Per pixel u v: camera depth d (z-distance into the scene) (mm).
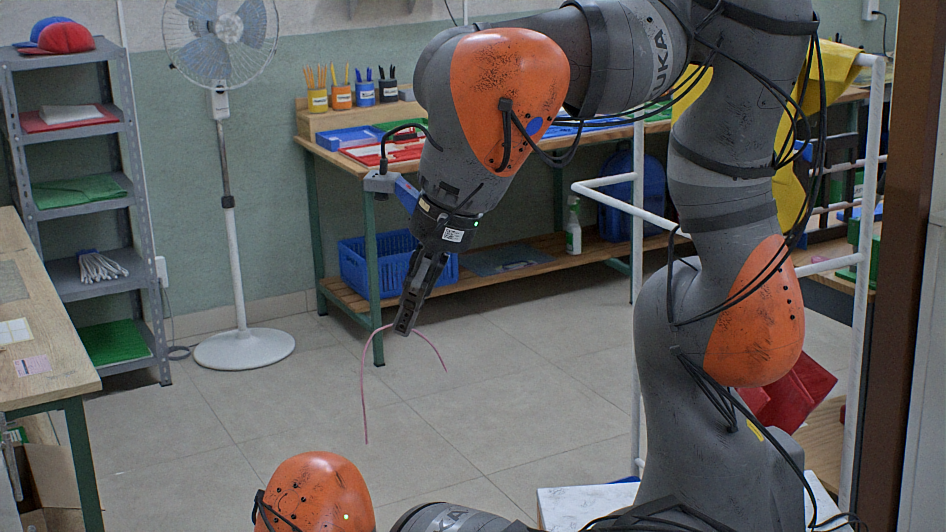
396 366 4222
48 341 2602
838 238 3109
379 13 4565
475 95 1162
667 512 1027
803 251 3018
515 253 4870
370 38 4578
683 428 1573
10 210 3678
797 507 1661
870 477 2808
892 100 2524
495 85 1152
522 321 4591
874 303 2732
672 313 1514
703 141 1436
